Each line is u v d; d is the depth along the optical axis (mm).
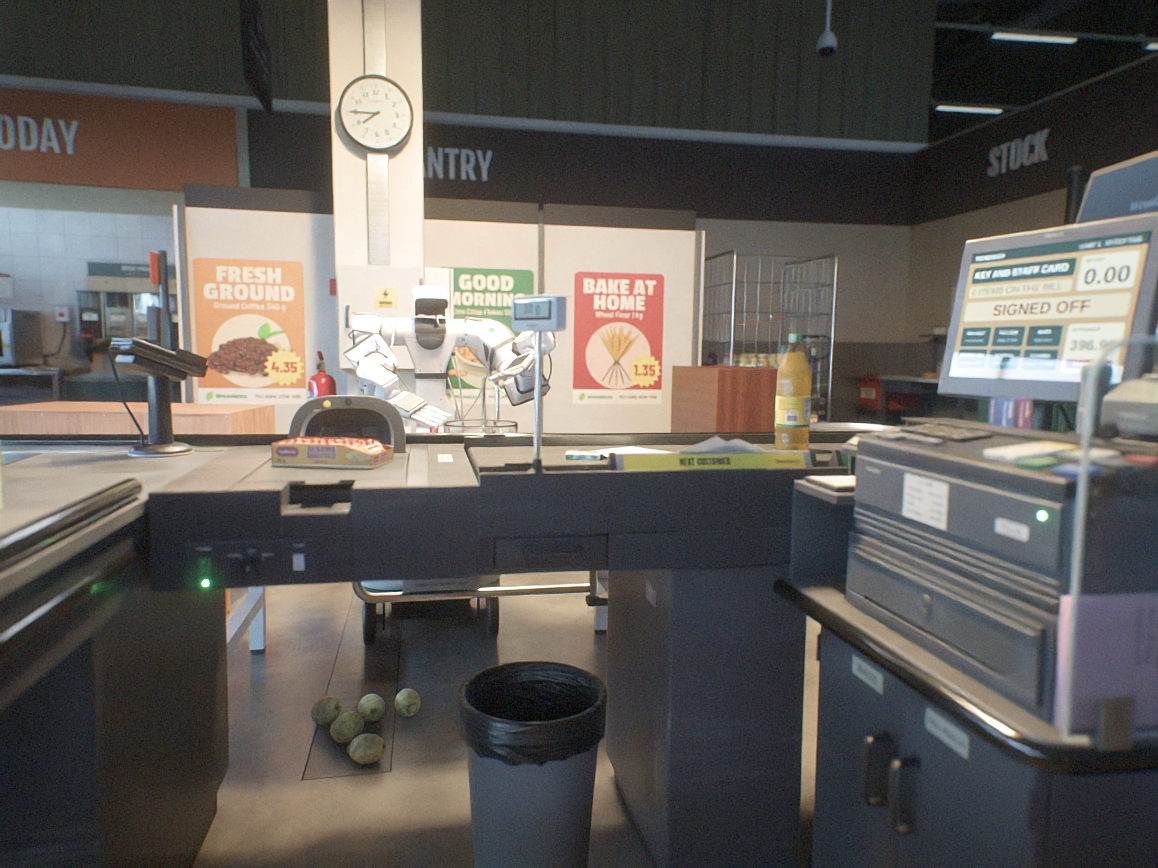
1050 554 903
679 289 5011
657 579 1579
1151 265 1189
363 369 2267
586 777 1559
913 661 1080
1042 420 1410
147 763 1349
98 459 1670
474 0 7427
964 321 1467
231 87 7120
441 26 7401
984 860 1019
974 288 1457
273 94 7189
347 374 4159
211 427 3152
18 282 6911
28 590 911
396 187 4110
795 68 8090
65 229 6936
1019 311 1369
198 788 1652
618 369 4988
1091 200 1528
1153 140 5710
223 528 1278
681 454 1446
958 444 1146
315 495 1389
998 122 7171
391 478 1415
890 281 8470
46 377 7026
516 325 1400
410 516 1333
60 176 6862
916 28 8263
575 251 4860
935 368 8026
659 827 1583
